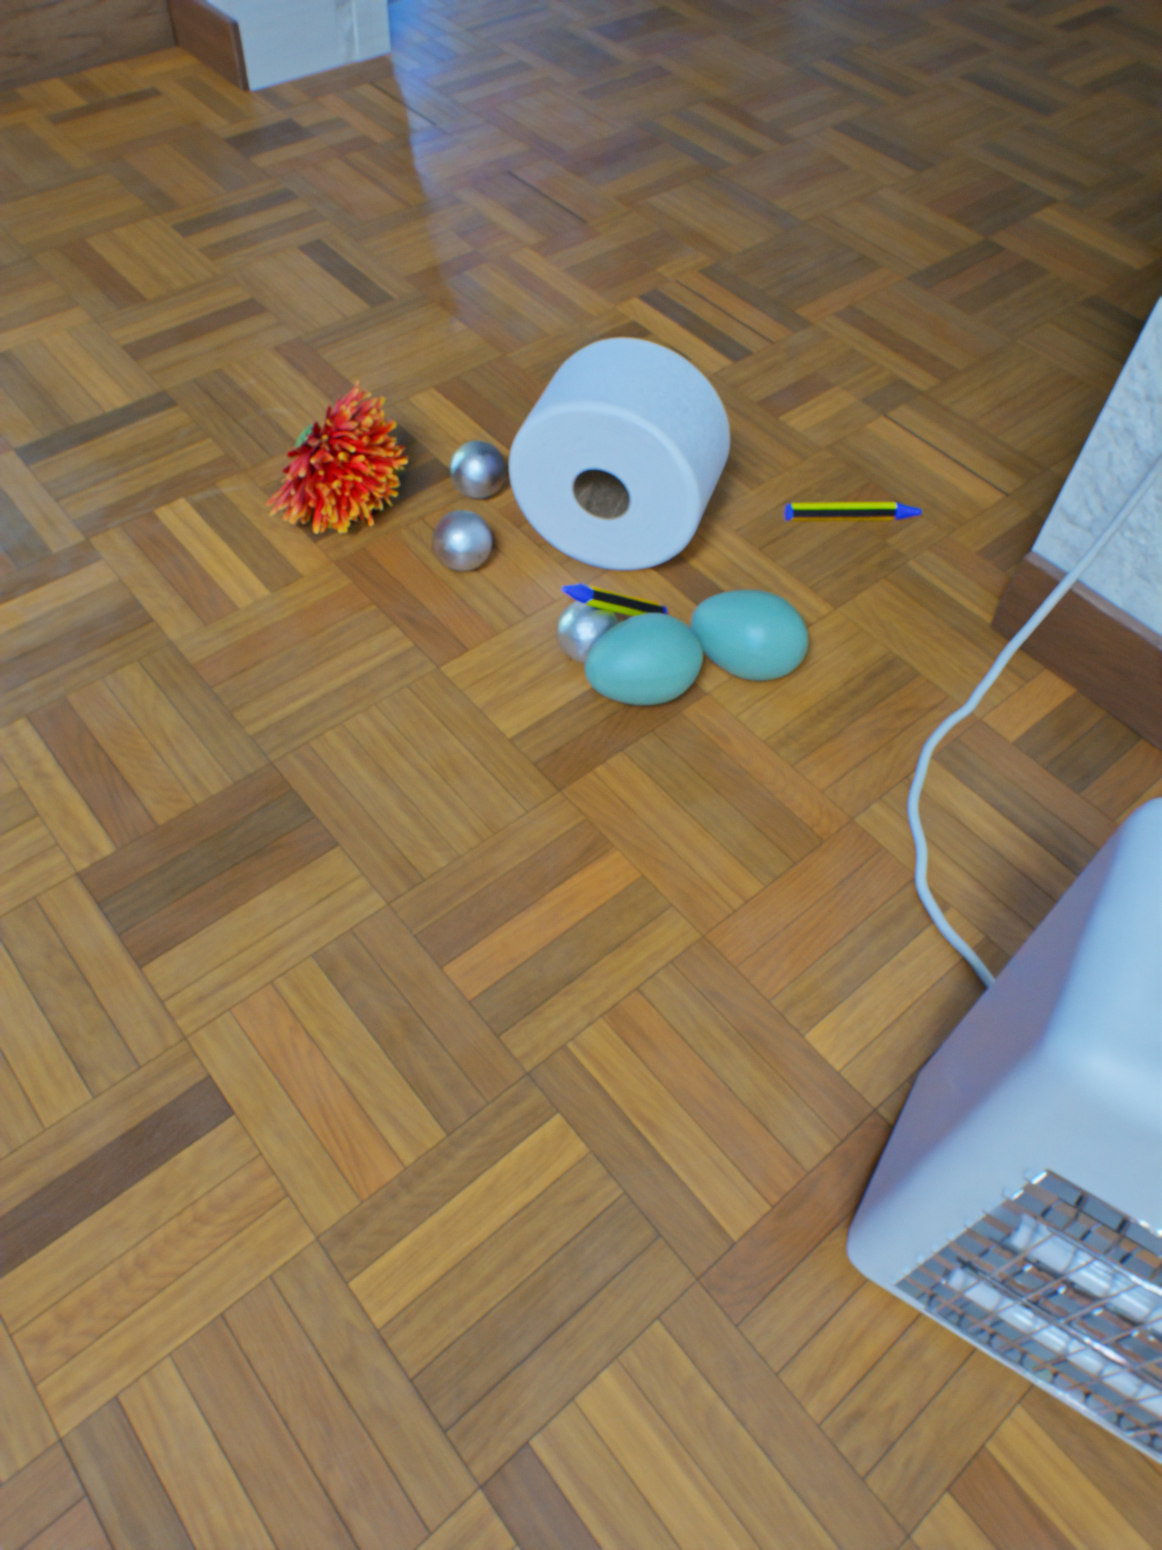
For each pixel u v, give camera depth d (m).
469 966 0.617
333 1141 0.556
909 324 1.018
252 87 1.252
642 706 0.734
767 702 0.740
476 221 1.099
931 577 0.818
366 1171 0.548
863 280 1.061
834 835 0.678
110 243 1.050
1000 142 1.246
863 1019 0.606
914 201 1.157
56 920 0.624
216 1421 0.483
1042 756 0.721
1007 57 1.387
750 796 0.693
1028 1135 0.347
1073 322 1.030
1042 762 0.718
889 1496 0.476
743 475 0.880
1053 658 0.757
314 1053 0.583
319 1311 0.510
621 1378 0.498
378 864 0.654
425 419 0.908
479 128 1.218
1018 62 1.379
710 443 0.741
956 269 1.079
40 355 0.940
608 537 0.782
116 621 0.761
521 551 0.818
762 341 0.993
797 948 0.631
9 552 0.798
